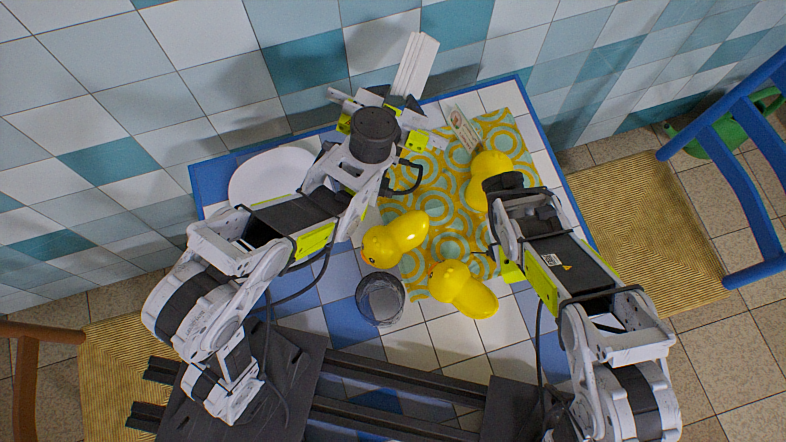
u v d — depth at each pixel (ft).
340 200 2.325
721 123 5.613
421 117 2.732
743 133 5.640
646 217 4.364
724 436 5.200
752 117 3.614
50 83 2.870
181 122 3.523
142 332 4.076
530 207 2.487
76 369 5.428
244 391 2.377
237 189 3.351
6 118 3.009
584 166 6.110
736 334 5.507
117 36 2.717
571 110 5.235
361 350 3.088
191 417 2.802
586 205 4.393
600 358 1.566
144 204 4.368
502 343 3.096
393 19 3.231
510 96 3.613
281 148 3.426
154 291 1.694
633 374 1.641
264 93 3.508
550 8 3.612
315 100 3.756
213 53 3.032
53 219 4.153
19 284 5.037
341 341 3.104
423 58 2.869
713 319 5.556
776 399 5.306
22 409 3.394
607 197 4.413
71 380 5.394
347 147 2.366
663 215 4.358
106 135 3.411
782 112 6.315
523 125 3.543
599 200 4.405
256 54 3.146
